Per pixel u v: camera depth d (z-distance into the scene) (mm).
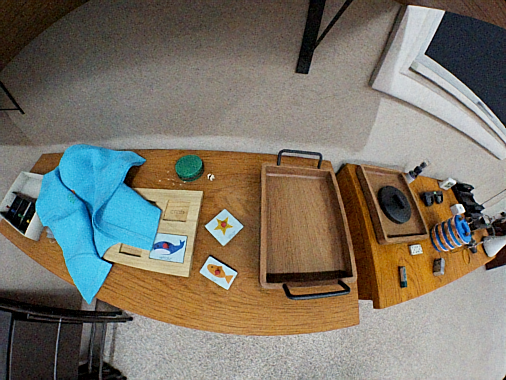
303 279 254
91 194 314
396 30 140
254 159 418
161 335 690
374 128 337
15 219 225
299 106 321
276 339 732
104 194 289
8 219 219
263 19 181
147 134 402
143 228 279
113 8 131
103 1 114
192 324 211
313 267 267
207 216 325
